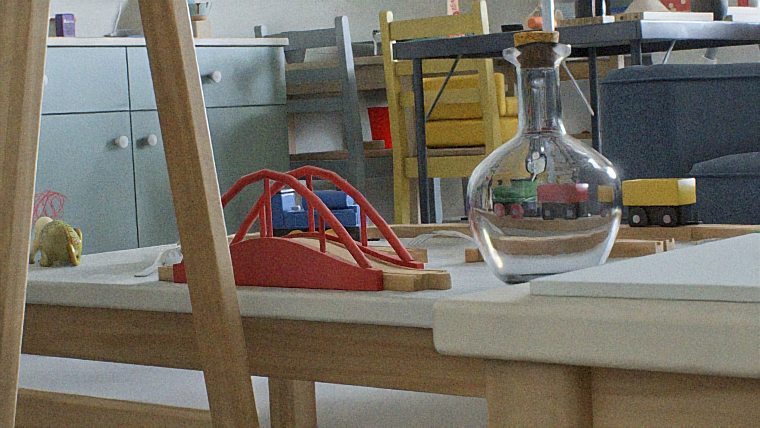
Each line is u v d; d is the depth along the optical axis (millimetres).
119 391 3361
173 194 1146
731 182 2705
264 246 1268
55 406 1304
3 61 976
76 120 4101
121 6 4778
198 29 4482
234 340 1149
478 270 1311
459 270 1319
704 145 2866
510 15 6259
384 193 5686
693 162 2835
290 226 1596
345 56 4737
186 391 3316
